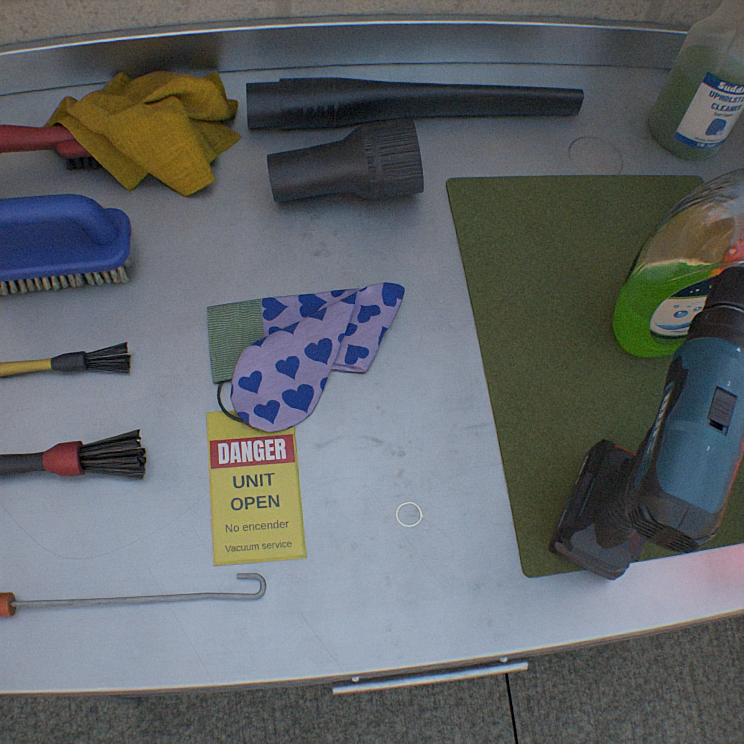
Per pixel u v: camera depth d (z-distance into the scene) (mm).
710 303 469
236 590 566
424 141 768
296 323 654
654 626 574
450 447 628
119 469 599
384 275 694
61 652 533
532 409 644
